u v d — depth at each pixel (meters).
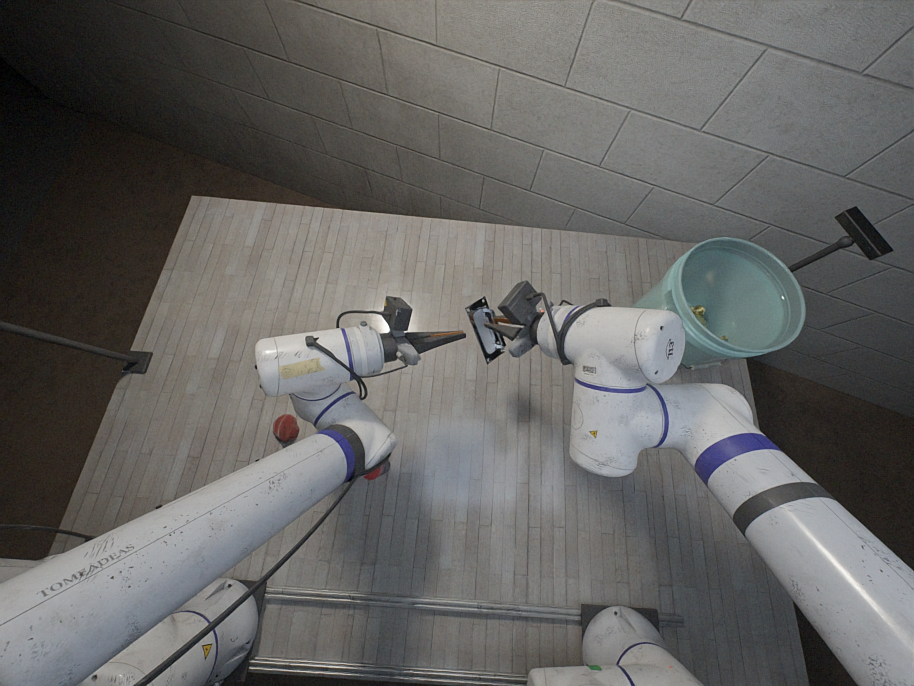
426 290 1.045
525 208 1.418
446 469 0.888
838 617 0.280
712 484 0.413
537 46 0.871
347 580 0.801
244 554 0.361
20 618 0.220
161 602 0.282
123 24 1.327
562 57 0.872
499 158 1.235
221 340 0.966
